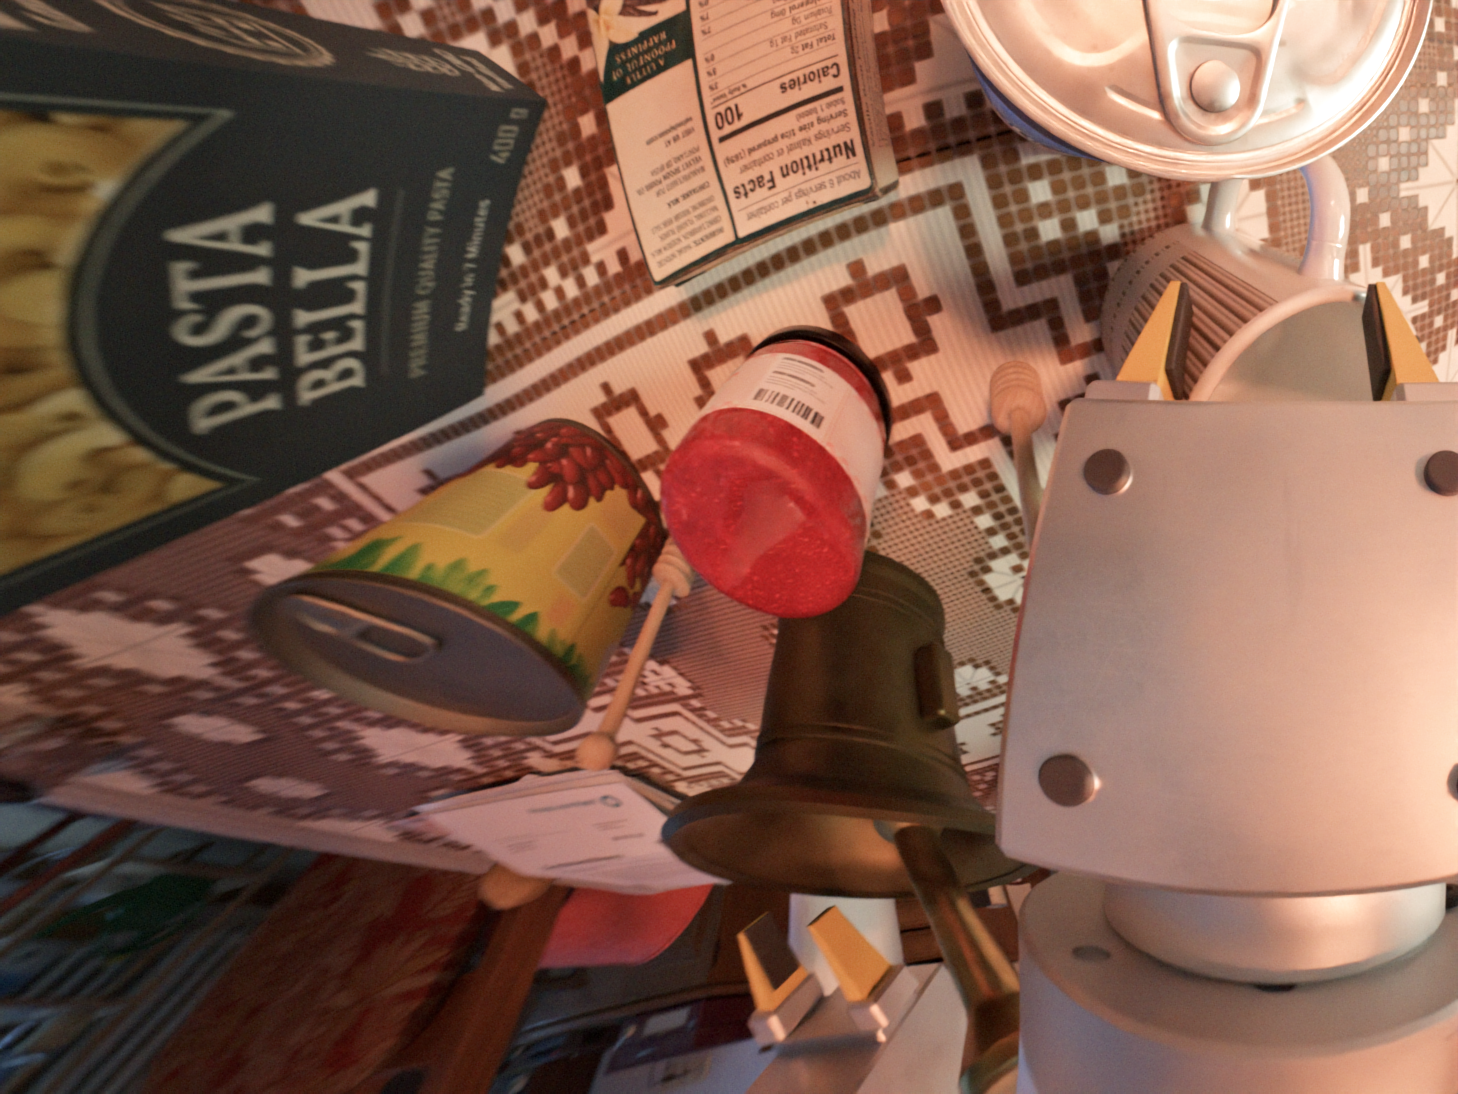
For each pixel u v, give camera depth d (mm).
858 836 83
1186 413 66
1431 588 50
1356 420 65
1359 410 66
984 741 238
